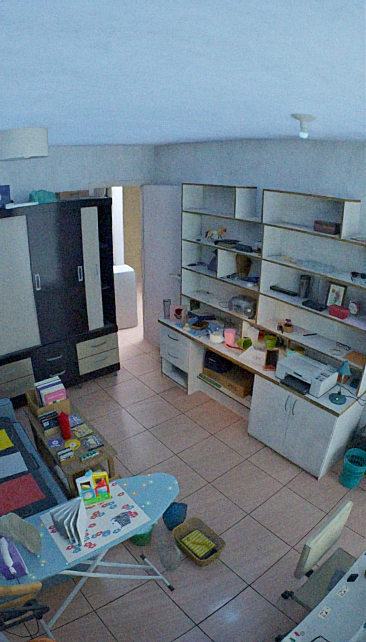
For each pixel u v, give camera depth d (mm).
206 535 2241
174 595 1848
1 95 1087
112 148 3900
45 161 3481
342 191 2556
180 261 4201
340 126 1775
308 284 2979
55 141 3004
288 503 2528
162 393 3960
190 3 504
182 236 3797
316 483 2697
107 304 4058
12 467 2121
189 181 3900
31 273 3270
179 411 3665
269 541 2215
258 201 3244
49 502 1891
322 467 2662
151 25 615
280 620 1639
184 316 3721
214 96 1361
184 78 1081
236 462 2981
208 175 3651
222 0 485
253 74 984
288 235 3076
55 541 1343
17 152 1998
